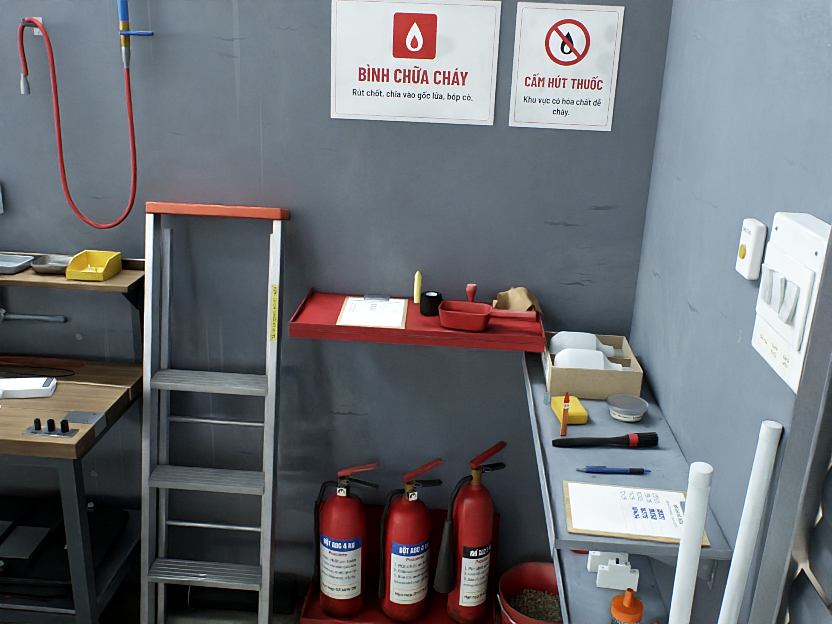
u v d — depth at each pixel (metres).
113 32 2.073
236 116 2.121
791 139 1.197
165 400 2.230
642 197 2.119
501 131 2.089
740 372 1.357
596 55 2.011
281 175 2.163
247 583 2.194
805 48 1.163
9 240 2.271
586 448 1.659
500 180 2.129
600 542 1.323
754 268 1.290
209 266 2.257
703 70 1.672
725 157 1.500
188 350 2.342
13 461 1.897
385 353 2.305
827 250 0.850
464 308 2.066
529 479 2.402
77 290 2.306
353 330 1.968
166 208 2.108
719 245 1.506
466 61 2.036
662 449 1.668
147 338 2.150
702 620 1.473
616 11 1.975
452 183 2.140
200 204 2.107
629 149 2.082
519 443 2.367
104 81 2.114
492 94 2.057
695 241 1.663
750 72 1.389
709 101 1.619
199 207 2.103
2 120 2.164
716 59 1.587
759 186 1.318
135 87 2.114
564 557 1.870
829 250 0.845
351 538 2.284
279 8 2.029
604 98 2.042
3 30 2.089
